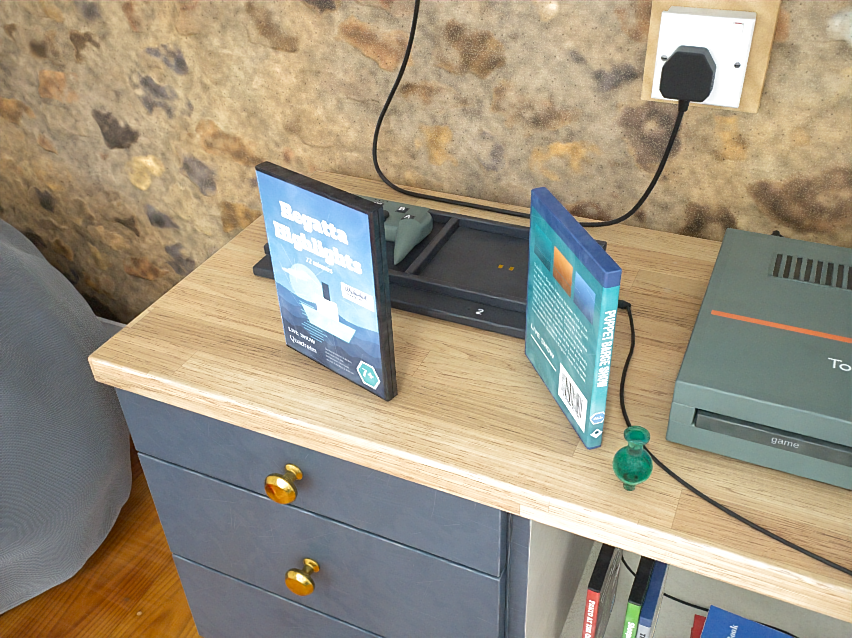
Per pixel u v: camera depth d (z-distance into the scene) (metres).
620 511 0.625
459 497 0.706
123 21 1.175
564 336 0.674
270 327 0.831
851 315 0.693
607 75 0.923
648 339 0.791
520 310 0.812
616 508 0.627
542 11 0.915
